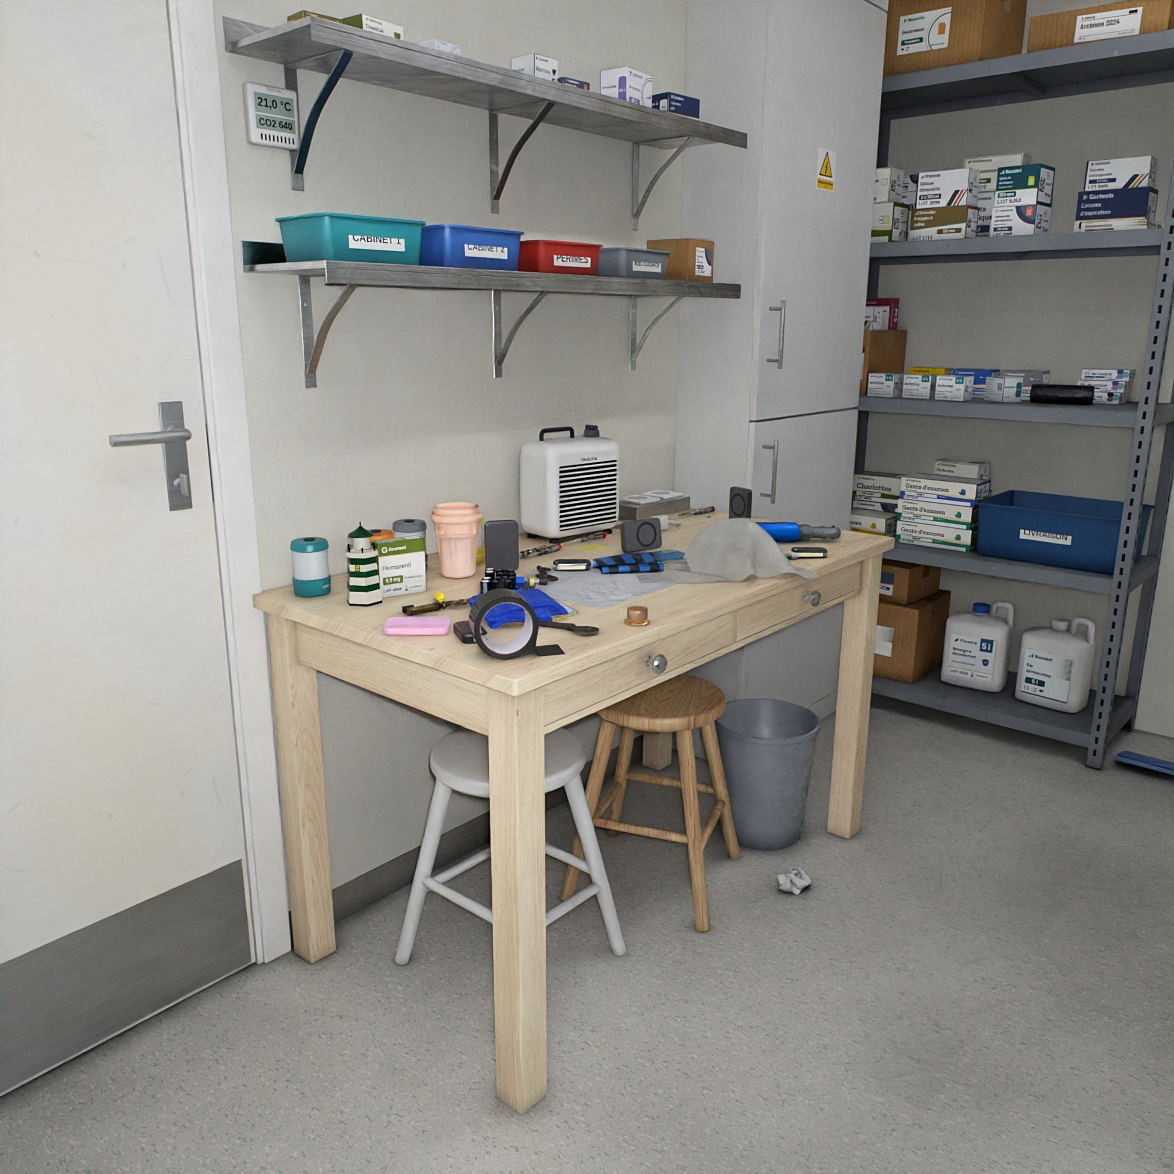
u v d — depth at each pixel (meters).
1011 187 2.725
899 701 3.295
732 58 2.380
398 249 1.663
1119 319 2.893
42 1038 1.627
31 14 1.369
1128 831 2.454
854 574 2.216
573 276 1.938
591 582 1.859
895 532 3.208
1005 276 3.076
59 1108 1.579
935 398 2.951
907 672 3.173
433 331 2.002
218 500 1.703
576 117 2.074
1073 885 2.217
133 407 1.567
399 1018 1.786
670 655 1.701
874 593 2.274
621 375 2.482
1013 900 2.158
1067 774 2.764
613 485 2.252
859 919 2.087
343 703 1.988
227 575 1.740
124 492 1.579
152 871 1.729
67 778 1.587
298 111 1.692
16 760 1.522
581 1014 1.798
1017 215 2.725
